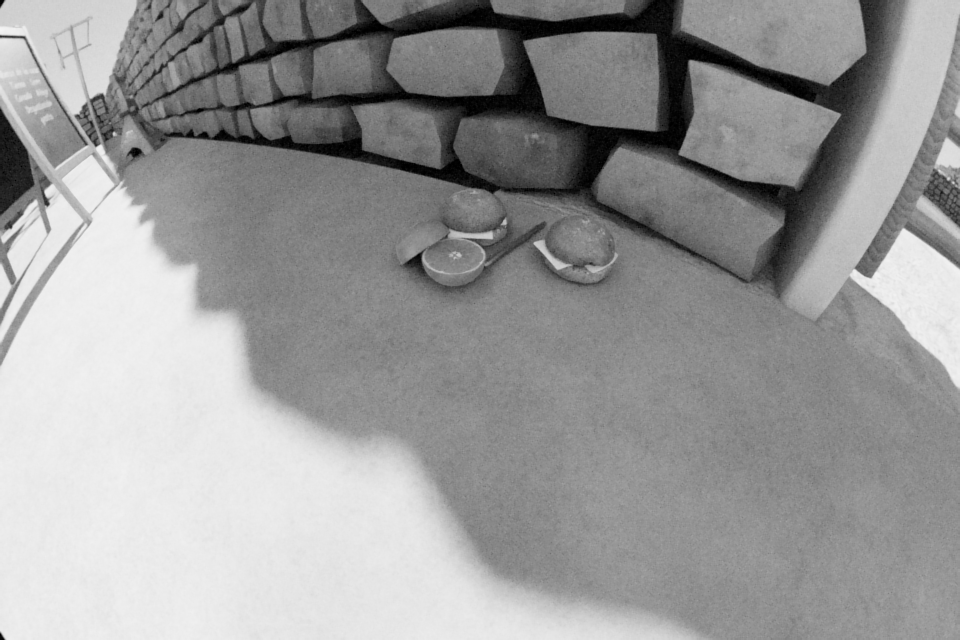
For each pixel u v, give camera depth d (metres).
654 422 0.277
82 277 0.410
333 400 0.283
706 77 0.301
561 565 0.198
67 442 0.190
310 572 0.182
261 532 0.195
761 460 0.244
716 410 0.283
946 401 0.253
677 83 0.395
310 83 0.662
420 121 0.572
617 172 0.451
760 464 0.241
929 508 0.153
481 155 0.546
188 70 0.889
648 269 0.429
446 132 0.573
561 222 0.395
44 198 0.966
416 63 0.487
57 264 0.458
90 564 0.119
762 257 0.412
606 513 0.224
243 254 0.436
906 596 0.100
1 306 0.331
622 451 0.259
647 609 0.171
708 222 0.413
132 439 0.221
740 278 0.438
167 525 0.177
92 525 0.145
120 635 0.089
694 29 0.273
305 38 0.562
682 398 0.294
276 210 0.528
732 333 0.354
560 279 0.406
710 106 0.327
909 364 0.318
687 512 0.219
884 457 0.218
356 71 0.549
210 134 1.070
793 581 0.161
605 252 0.375
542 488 0.239
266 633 0.142
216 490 0.210
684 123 0.430
